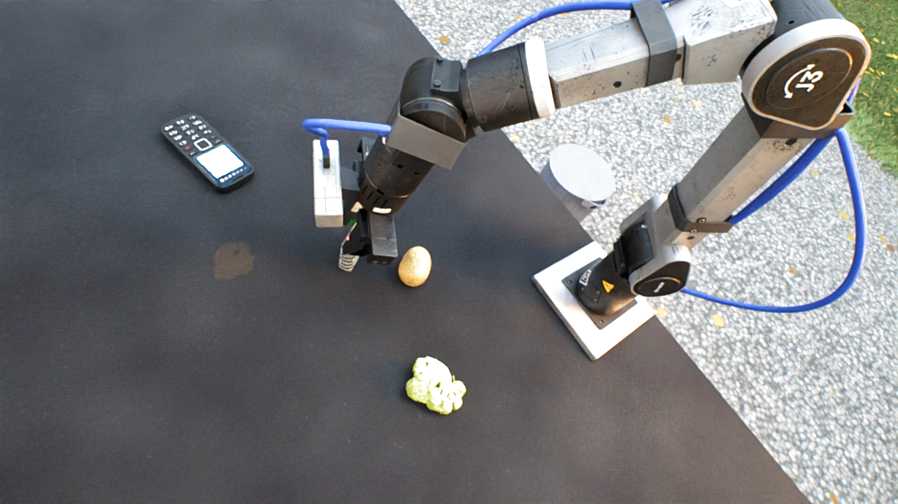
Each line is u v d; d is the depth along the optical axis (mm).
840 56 258
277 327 507
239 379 468
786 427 1607
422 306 570
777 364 1749
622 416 567
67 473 392
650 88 2564
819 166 2635
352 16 839
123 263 496
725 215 424
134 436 419
